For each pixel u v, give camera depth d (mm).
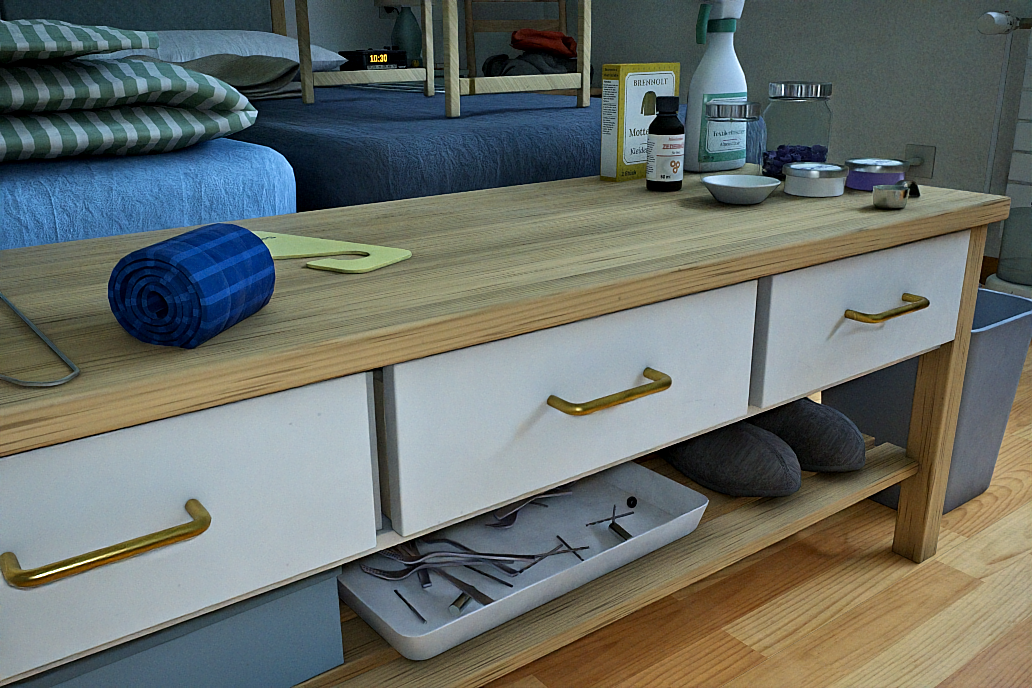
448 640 779
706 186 997
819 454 1079
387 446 638
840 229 859
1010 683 942
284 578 598
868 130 2628
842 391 1304
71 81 908
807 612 1063
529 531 972
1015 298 1297
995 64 2309
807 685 944
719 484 1049
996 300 1319
